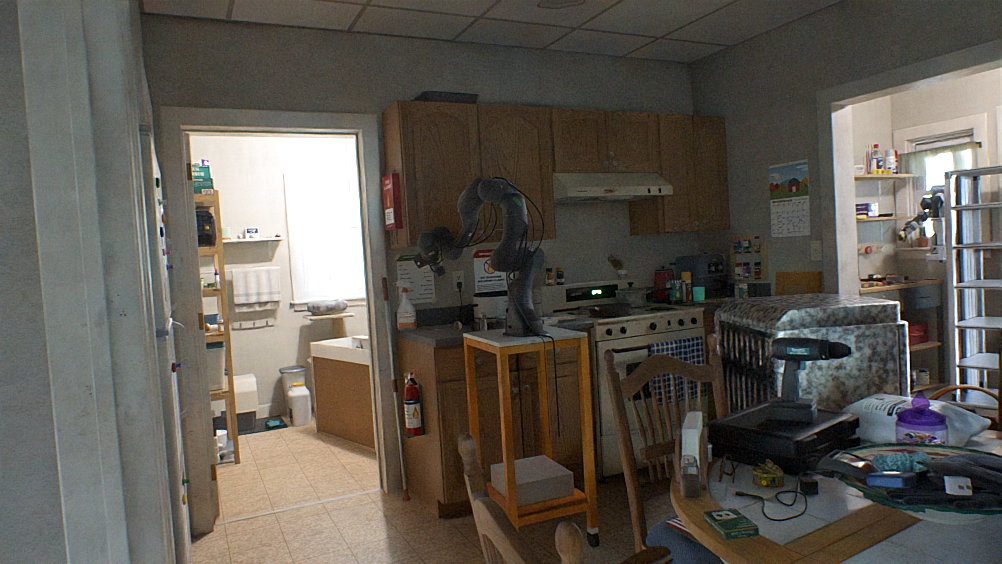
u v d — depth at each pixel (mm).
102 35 1367
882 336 2934
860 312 2940
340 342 5202
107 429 1368
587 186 3699
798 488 1397
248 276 5506
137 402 1402
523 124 3654
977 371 4532
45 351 1403
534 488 2795
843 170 3670
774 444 1493
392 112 3440
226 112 3255
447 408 3145
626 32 3844
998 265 4577
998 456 1314
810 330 2918
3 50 1365
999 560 1043
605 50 4165
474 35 3731
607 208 4294
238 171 5577
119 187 1384
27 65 1310
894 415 1639
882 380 2942
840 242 3664
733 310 3438
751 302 3362
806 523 1224
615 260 4326
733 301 3534
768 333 3041
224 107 3268
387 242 3644
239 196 5583
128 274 1393
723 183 4313
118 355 1386
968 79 4660
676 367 2067
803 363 1602
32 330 1392
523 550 834
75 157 1338
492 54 3918
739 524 1198
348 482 3863
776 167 3993
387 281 3628
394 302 3665
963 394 4428
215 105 3250
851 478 1259
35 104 1317
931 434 1556
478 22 3525
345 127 3523
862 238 5048
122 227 1387
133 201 1410
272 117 3353
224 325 4315
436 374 3140
